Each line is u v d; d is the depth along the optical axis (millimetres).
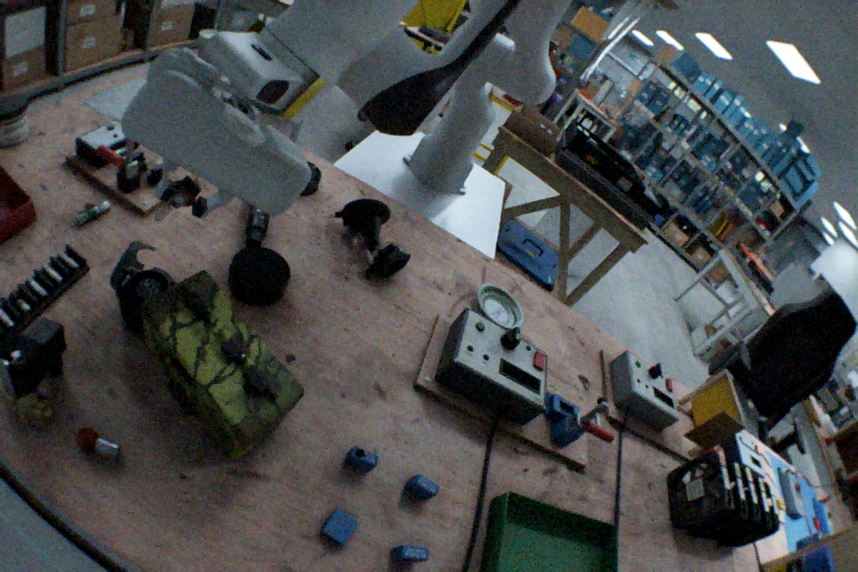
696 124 7279
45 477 215
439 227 769
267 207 386
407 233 705
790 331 1542
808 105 3104
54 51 1351
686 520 503
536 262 1959
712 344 2898
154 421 310
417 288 620
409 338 543
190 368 265
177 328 274
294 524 317
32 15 1013
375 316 540
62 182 399
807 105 3134
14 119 350
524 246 2003
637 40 8890
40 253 329
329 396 428
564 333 738
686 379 2648
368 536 342
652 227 4945
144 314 273
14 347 210
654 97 4110
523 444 511
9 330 258
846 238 5983
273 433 368
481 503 416
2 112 324
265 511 312
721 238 4749
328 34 266
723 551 537
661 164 4619
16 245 312
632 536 480
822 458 1343
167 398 331
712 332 3282
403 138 1040
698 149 4373
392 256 561
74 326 313
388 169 880
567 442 516
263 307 460
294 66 271
